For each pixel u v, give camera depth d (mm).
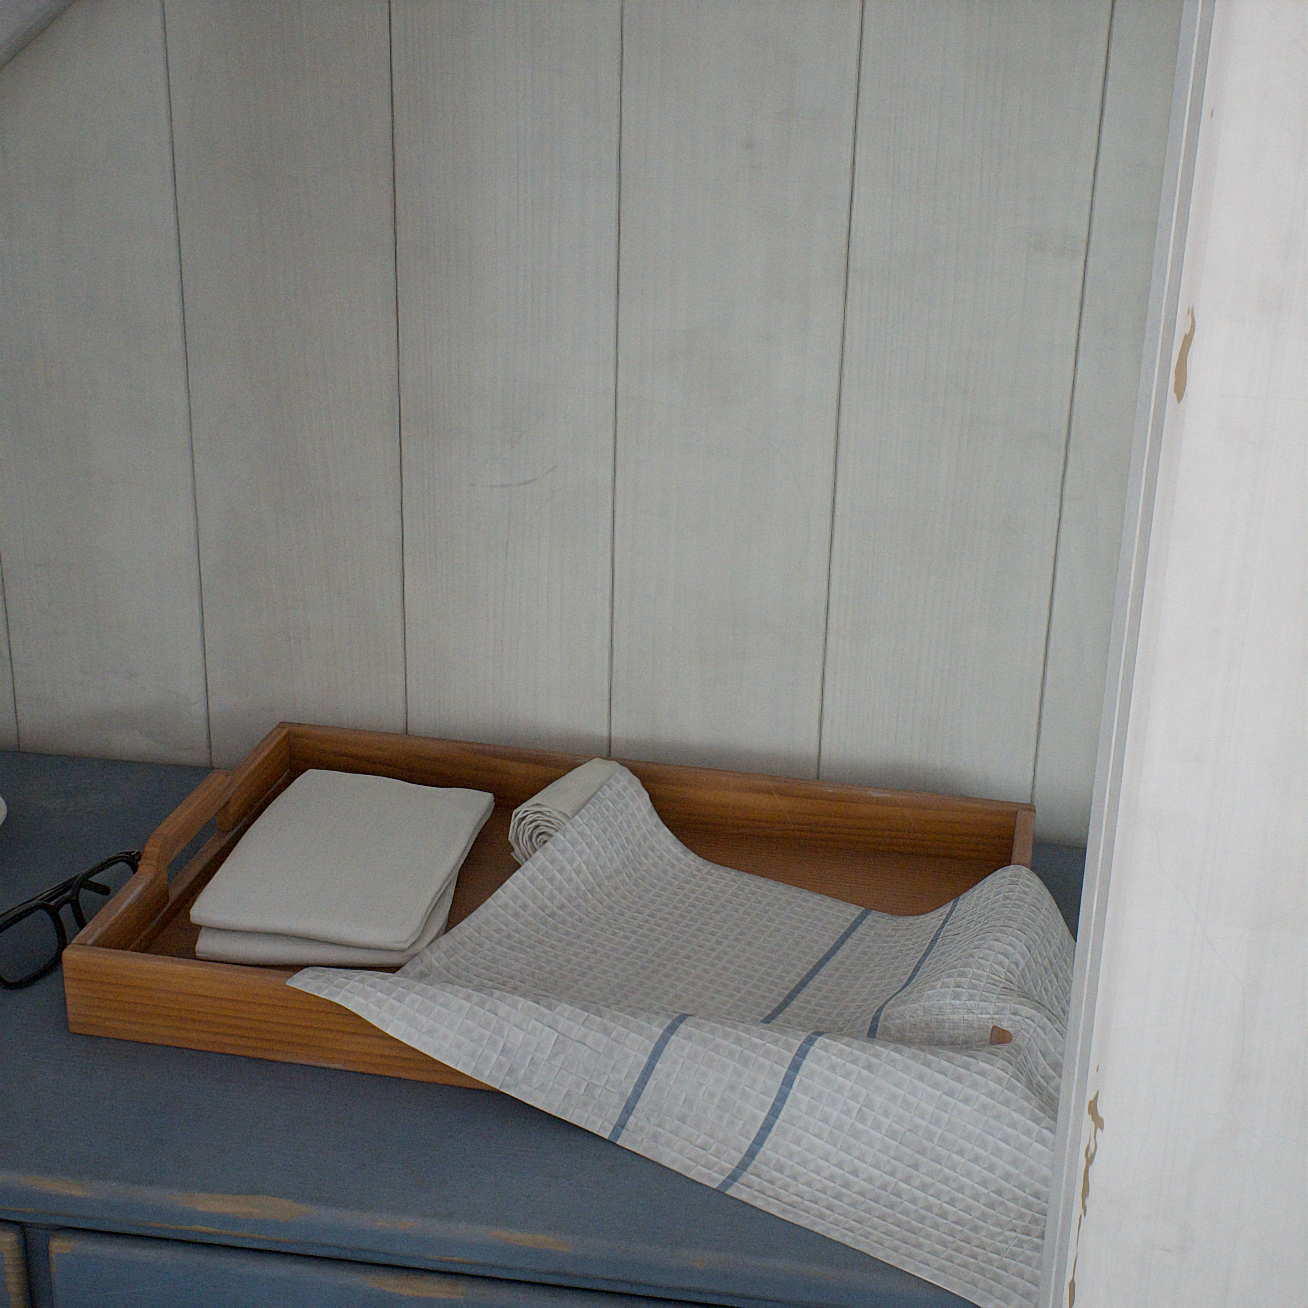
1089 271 1239
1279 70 441
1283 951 514
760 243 1263
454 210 1284
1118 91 1200
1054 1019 1067
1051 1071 1055
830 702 1365
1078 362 1260
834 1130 1017
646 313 1289
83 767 1431
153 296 1335
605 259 1281
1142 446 527
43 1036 1124
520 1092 1053
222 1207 998
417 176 1280
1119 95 1201
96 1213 1010
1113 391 1263
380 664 1405
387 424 1342
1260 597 482
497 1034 1054
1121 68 1196
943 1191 999
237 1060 1106
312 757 1382
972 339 1264
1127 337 1250
